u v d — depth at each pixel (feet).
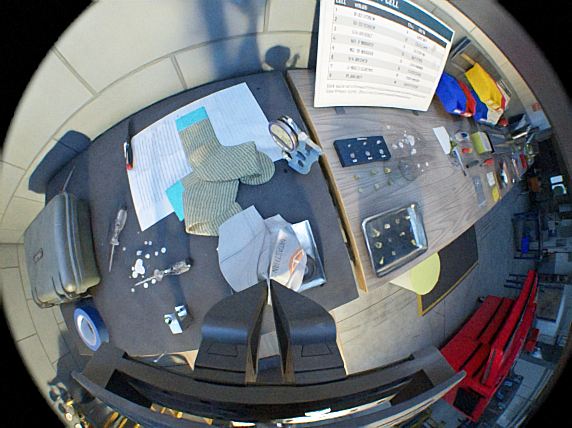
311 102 1.174
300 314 0.235
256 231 0.944
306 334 0.204
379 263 1.166
